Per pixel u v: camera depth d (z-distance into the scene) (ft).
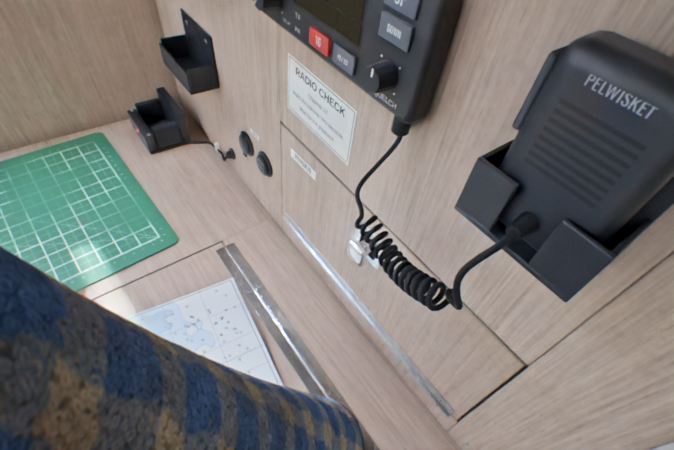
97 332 0.197
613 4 0.501
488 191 0.619
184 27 1.796
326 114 1.150
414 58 0.716
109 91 2.162
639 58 0.431
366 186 1.140
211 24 1.559
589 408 0.809
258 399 0.412
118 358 0.205
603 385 0.757
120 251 1.707
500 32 0.634
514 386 0.974
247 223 1.899
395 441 1.342
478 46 0.675
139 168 2.061
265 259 1.773
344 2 0.801
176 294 1.613
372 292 1.386
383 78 0.753
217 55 1.642
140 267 1.677
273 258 1.782
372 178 1.098
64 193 1.884
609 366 0.728
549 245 0.569
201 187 2.021
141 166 2.072
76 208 1.833
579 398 0.819
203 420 0.280
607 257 0.507
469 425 1.231
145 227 1.805
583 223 0.534
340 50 0.865
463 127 0.772
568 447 0.908
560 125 0.505
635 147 0.447
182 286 1.640
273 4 0.975
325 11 0.860
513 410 1.018
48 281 0.183
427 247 1.026
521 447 1.057
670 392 0.653
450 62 0.734
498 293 0.884
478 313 0.970
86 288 1.587
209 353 1.447
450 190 0.872
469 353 1.065
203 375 0.310
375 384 1.461
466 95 0.735
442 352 1.175
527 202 0.592
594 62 0.448
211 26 1.567
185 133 2.171
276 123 1.454
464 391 1.166
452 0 0.636
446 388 1.245
